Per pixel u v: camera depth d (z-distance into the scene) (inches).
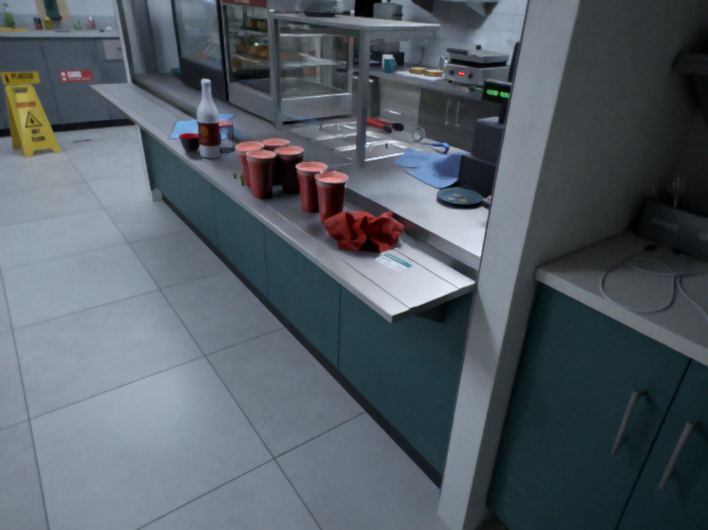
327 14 75.17
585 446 44.60
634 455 40.87
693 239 45.05
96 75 208.62
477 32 144.02
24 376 81.22
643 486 40.96
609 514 44.42
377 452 69.77
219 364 84.94
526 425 49.82
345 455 69.15
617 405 40.93
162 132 89.25
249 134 81.84
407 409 63.78
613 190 45.49
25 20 207.55
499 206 41.61
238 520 60.39
